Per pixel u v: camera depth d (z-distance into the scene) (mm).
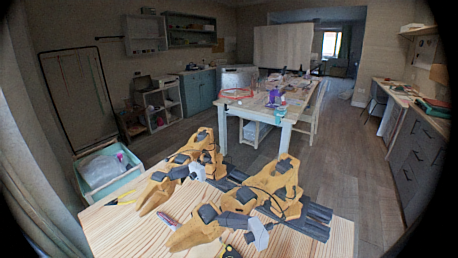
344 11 4562
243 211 254
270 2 3785
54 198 459
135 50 2463
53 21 1522
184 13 2802
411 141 1138
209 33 3754
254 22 4237
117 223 486
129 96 2337
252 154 1998
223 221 225
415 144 1062
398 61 2513
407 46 2334
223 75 2771
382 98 2427
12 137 350
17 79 505
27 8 1273
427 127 938
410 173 1027
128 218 509
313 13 5287
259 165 1799
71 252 462
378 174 1432
